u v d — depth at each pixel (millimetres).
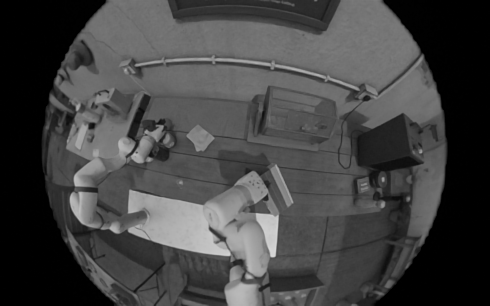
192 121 797
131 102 813
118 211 1254
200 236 727
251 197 369
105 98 595
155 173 706
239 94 887
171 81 789
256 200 388
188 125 789
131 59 543
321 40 404
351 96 672
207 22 400
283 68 583
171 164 724
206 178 710
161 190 682
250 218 769
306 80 656
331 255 1195
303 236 1275
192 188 693
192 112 813
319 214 668
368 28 253
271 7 313
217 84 804
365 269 1068
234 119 806
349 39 347
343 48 401
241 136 778
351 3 192
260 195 411
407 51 198
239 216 770
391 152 479
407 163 436
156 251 1165
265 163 741
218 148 757
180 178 705
